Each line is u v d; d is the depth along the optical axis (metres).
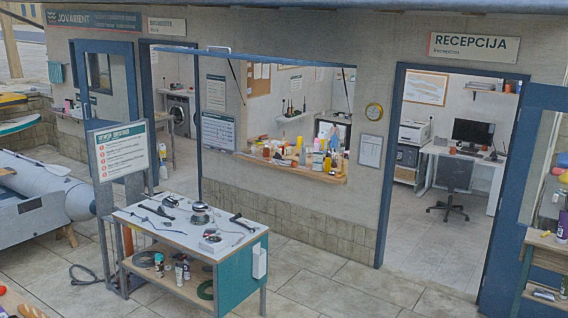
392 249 4.840
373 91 4.005
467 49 3.451
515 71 3.310
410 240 5.045
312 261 4.560
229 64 4.617
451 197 5.640
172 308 3.772
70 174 6.663
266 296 3.976
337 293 4.052
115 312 3.695
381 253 4.437
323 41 4.161
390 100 3.935
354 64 4.043
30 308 2.365
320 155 4.507
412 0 2.990
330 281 4.230
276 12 4.372
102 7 5.897
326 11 4.064
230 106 5.041
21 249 4.585
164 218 3.544
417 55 3.697
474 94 5.981
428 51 3.625
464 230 5.320
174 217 3.520
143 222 3.466
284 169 4.672
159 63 8.763
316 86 6.825
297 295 4.005
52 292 3.918
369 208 4.345
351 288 4.132
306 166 4.694
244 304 3.857
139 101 5.957
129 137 3.820
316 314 3.759
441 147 6.117
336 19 4.029
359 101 4.110
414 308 3.875
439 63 3.612
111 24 5.860
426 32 3.607
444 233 5.231
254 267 3.369
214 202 5.585
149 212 3.638
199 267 3.682
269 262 4.514
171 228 3.388
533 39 3.189
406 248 4.869
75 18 6.288
